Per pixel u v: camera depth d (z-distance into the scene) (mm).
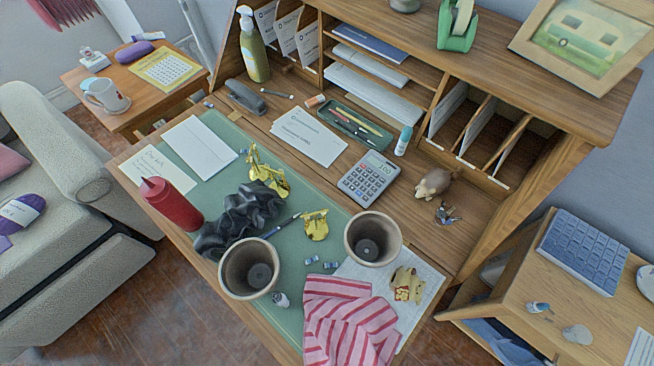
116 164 733
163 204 512
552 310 688
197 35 1421
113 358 1139
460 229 645
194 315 1220
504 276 840
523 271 735
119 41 1844
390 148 762
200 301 1248
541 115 461
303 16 744
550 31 481
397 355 521
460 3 496
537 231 796
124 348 1156
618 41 426
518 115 710
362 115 822
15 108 993
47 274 959
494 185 657
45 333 1033
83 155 906
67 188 846
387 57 640
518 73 499
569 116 448
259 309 559
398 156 748
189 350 1154
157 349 1155
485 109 637
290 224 650
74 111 1821
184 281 1291
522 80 490
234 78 900
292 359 517
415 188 692
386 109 716
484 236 603
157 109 1116
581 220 782
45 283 985
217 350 1154
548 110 454
